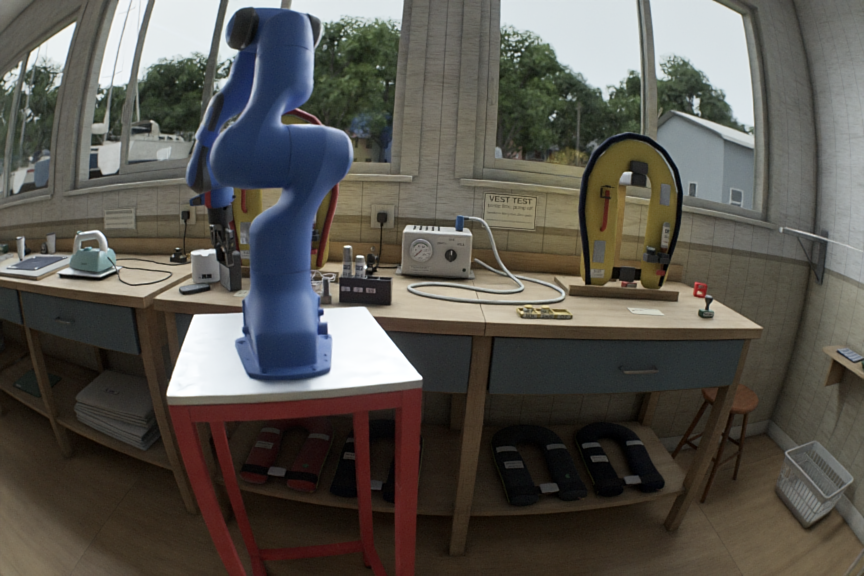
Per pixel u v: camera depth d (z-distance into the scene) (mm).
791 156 1521
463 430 1166
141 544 1015
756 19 1363
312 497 1264
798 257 1649
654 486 1287
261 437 1489
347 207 1604
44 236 1596
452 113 1522
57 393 1420
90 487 1171
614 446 1620
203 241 1608
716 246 1640
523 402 1801
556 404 1806
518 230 1627
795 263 1657
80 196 1555
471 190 1592
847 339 1290
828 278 1491
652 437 1663
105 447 1476
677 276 1653
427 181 1583
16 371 1426
